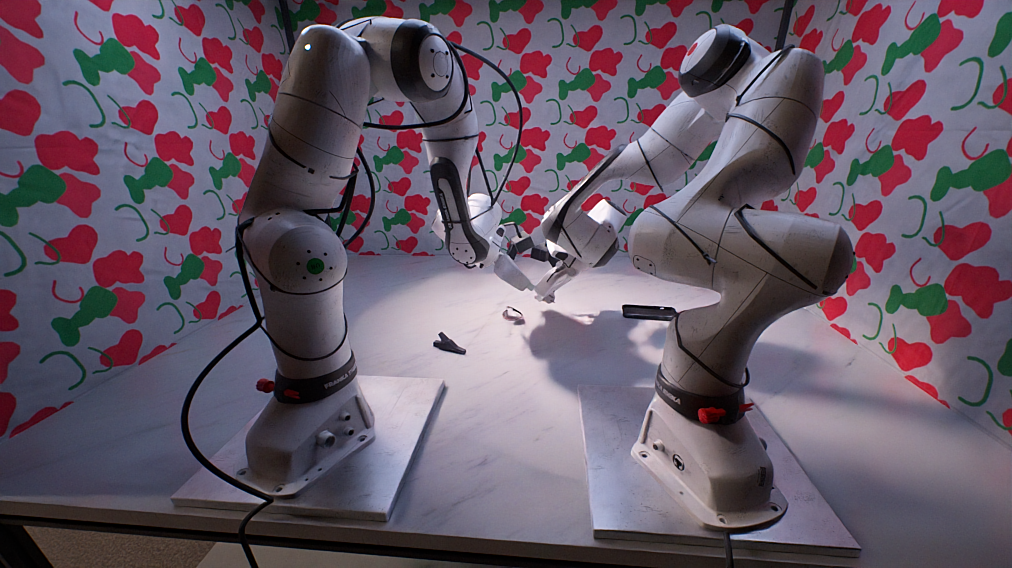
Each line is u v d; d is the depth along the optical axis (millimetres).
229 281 1209
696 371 539
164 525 582
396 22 551
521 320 1135
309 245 478
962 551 499
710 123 696
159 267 990
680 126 719
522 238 1030
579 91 1439
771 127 491
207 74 1115
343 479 600
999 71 680
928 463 630
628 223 1613
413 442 669
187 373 909
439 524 546
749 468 521
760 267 451
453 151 739
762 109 504
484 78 1451
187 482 600
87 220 833
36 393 756
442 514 561
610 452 641
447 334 1064
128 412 783
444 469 636
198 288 1102
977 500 567
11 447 698
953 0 760
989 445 663
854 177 997
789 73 507
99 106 850
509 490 596
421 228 1704
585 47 1383
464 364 924
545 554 528
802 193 1200
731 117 541
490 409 772
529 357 948
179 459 666
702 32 1334
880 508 558
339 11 1409
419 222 1694
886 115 906
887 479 603
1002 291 668
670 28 1338
